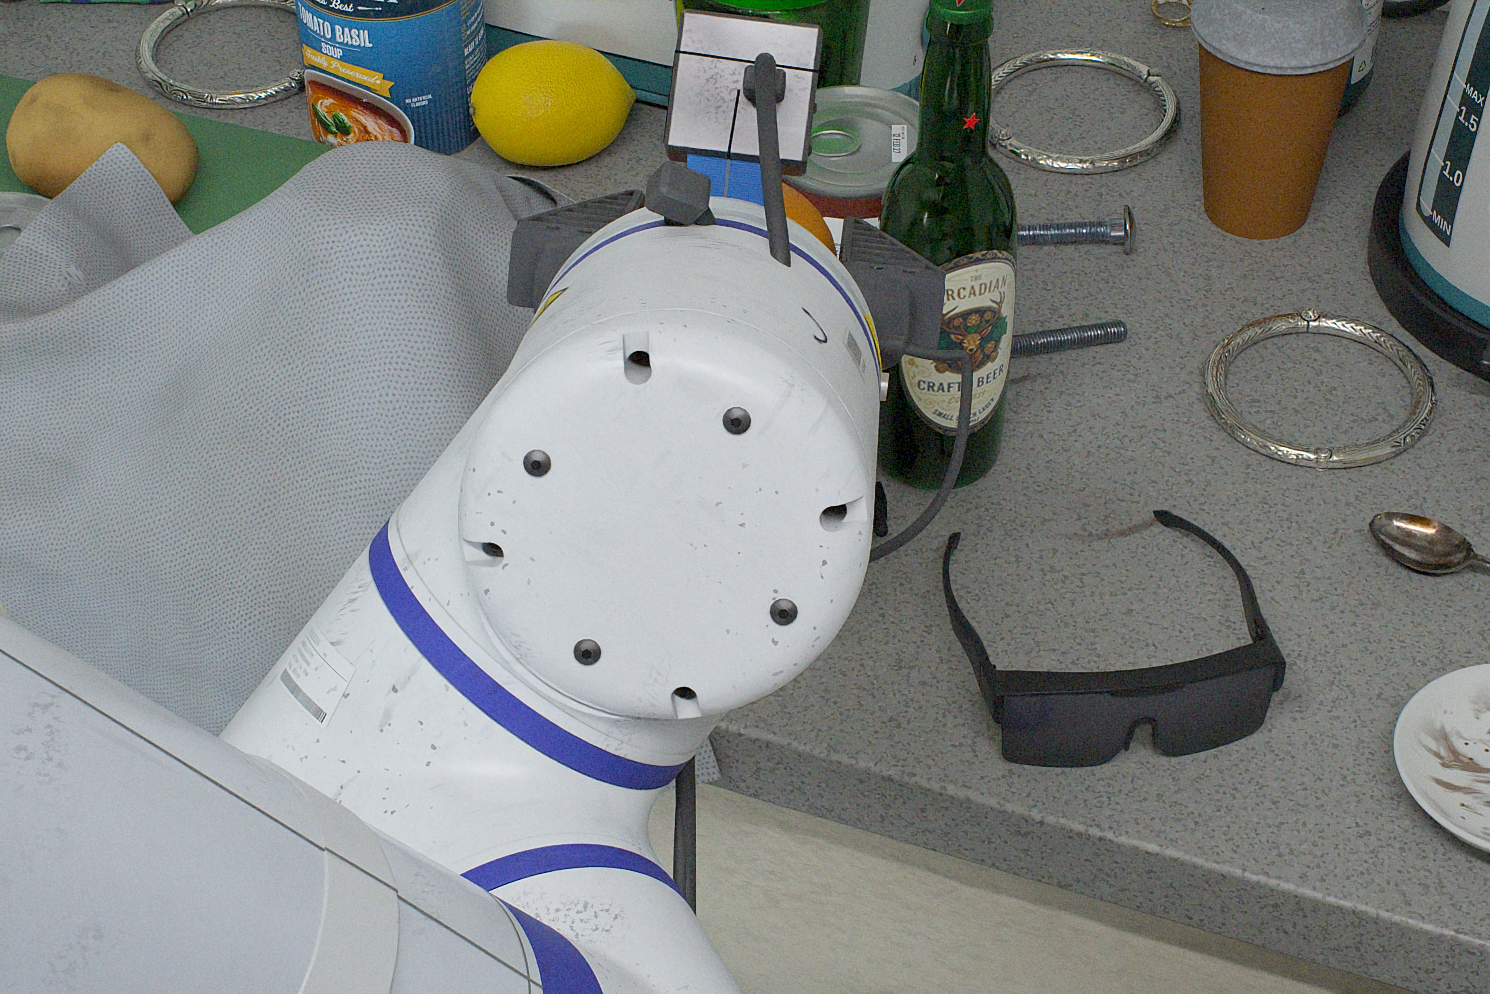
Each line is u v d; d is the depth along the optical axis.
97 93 1.404
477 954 0.649
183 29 1.561
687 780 0.836
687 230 0.832
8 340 1.295
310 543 1.251
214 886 0.583
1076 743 1.170
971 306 1.231
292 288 1.243
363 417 1.238
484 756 0.769
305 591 1.251
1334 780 1.177
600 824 0.772
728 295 0.770
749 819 1.267
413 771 0.771
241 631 1.268
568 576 0.746
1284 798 1.171
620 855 0.764
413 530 0.784
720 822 1.275
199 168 1.453
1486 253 1.328
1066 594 1.254
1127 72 1.518
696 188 0.827
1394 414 1.335
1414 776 1.154
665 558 0.744
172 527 1.265
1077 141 1.484
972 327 1.238
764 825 1.265
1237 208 1.416
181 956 0.576
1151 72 1.511
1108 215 1.441
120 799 0.566
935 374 1.251
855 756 1.189
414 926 0.633
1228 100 1.375
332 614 0.797
